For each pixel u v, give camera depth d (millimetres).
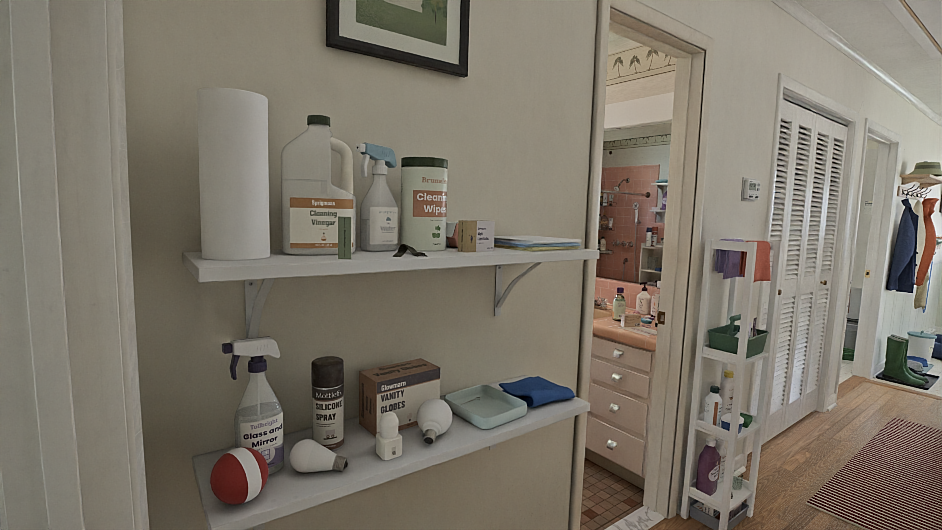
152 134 832
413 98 1133
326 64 1002
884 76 3324
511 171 1341
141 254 841
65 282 523
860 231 4341
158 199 848
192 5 846
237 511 762
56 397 520
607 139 2967
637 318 2392
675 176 2002
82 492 552
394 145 1117
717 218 2081
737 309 2298
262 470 780
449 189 1222
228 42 888
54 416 521
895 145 3798
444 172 1048
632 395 2282
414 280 1189
